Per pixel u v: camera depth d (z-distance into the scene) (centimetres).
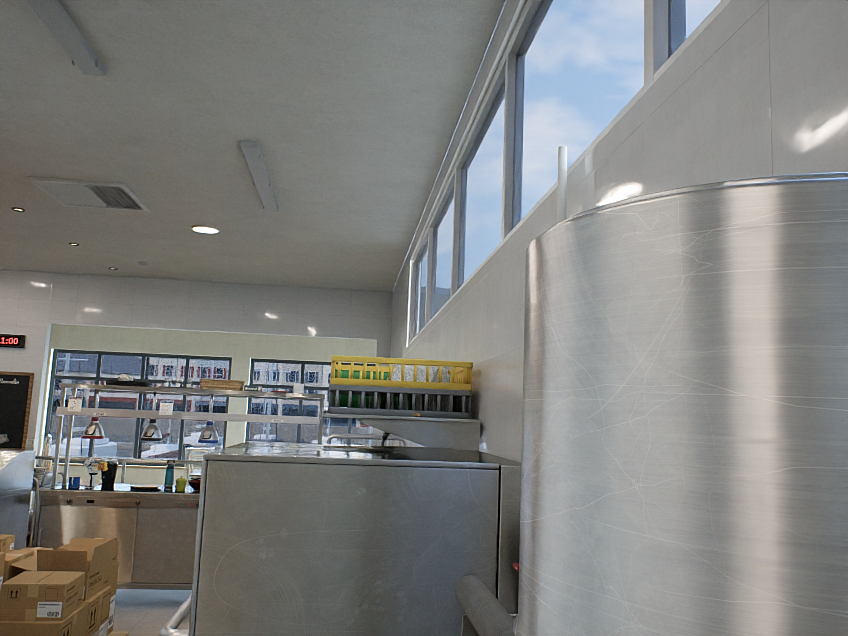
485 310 256.2
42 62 308.5
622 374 35.7
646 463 34.2
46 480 617.7
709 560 31.8
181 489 609.7
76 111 358.9
